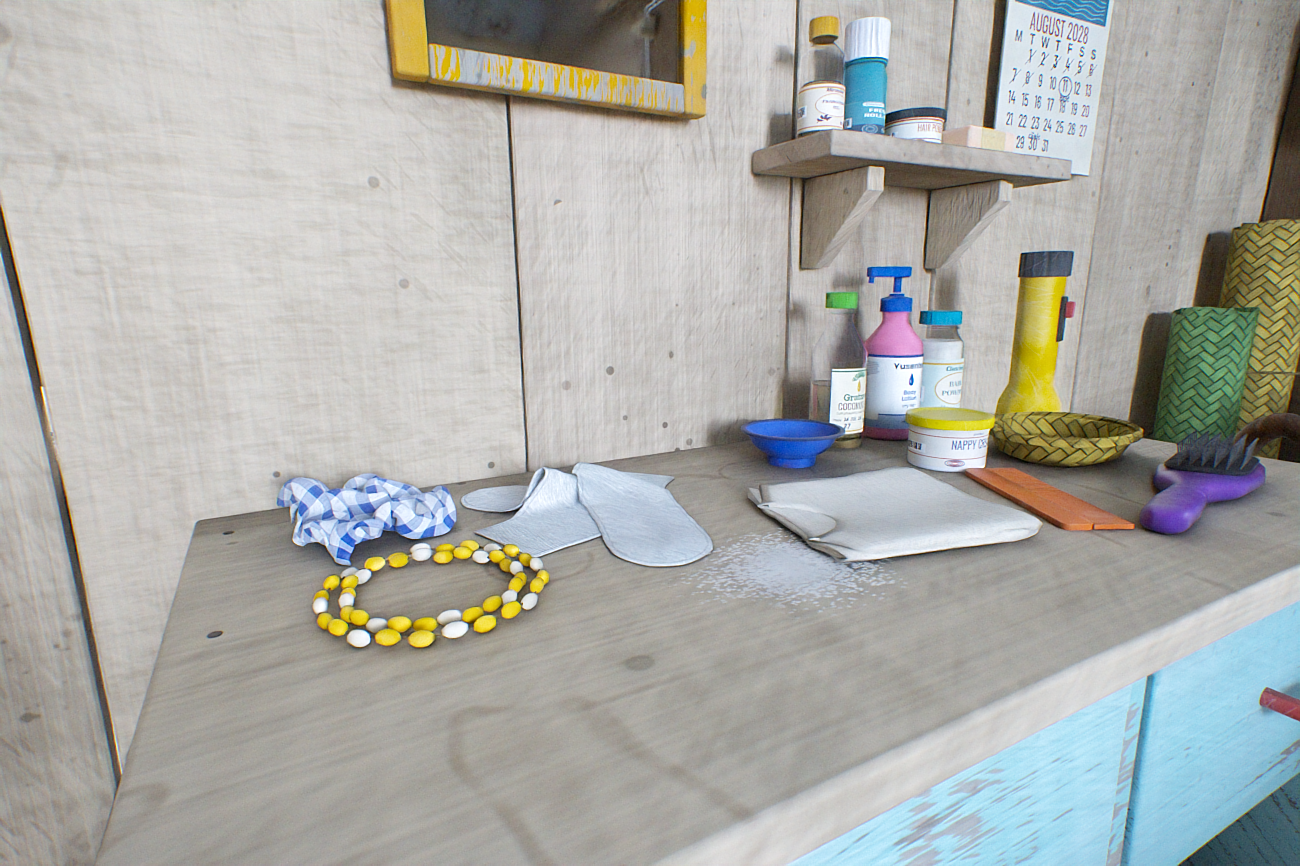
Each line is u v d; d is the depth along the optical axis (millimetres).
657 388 727
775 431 722
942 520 473
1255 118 1226
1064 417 750
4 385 470
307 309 551
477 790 242
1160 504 489
